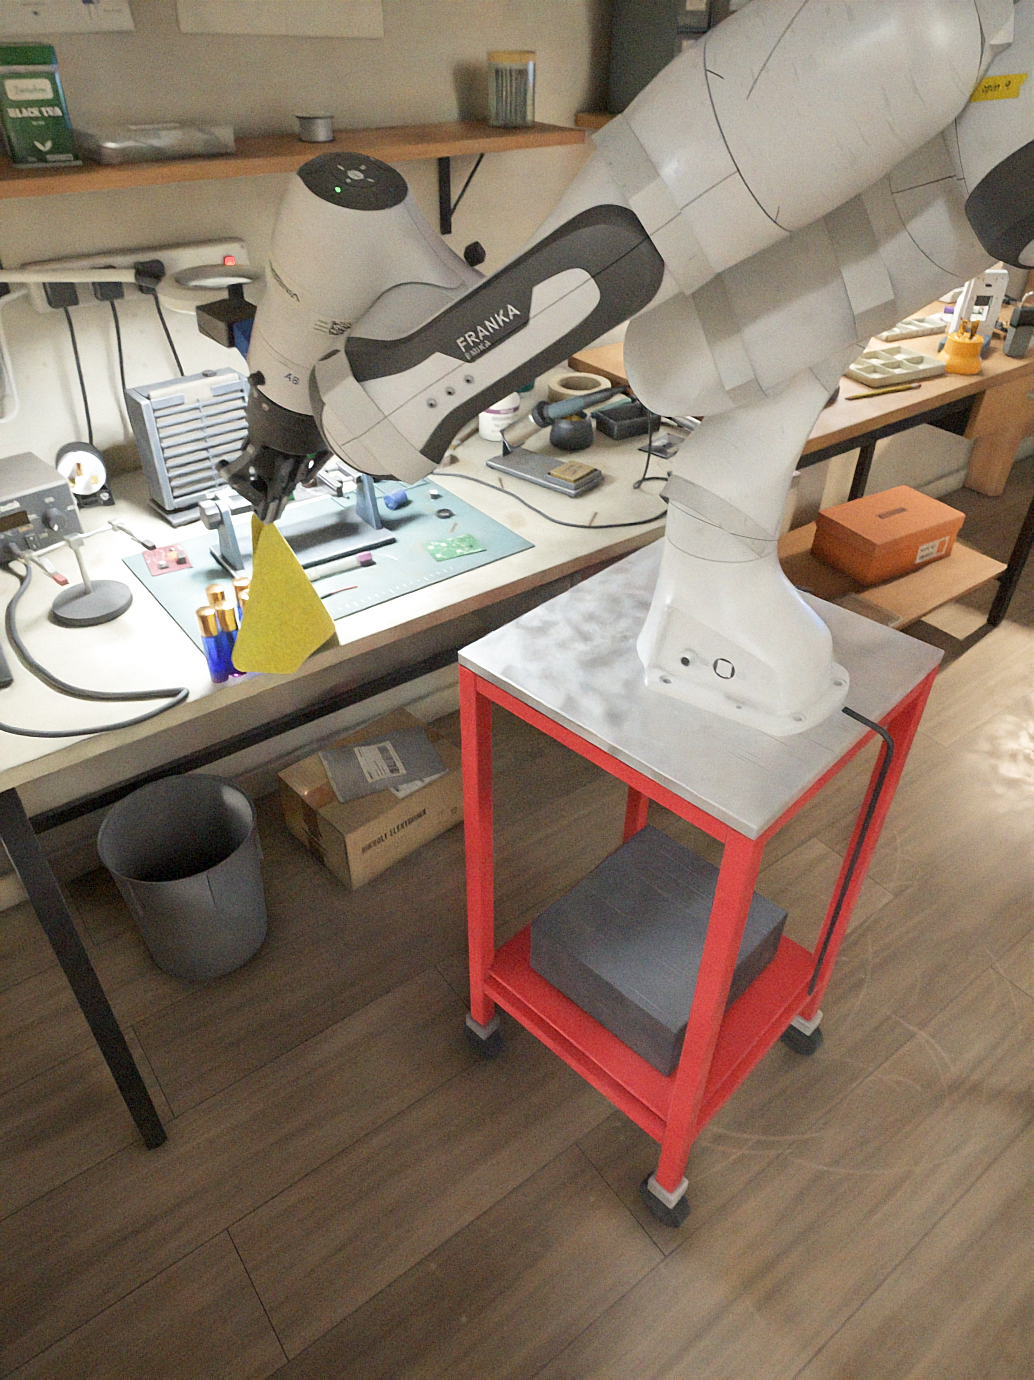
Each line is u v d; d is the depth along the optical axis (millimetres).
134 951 1608
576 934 1255
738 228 501
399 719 1882
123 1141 1347
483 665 982
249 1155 1334
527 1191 1299
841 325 690
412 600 1133
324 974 1576
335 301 636
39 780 1604
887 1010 1535
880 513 2350
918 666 991
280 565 929
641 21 1465
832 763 883
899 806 1915
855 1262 1233
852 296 649
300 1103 1396
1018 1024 1518
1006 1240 1257
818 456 1569
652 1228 1263
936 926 1673
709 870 1348
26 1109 1383
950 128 495
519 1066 1448
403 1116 1382
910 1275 1221
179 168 1107
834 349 715
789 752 878
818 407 824
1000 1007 1543
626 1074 1204
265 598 930
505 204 1596
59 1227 1254
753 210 491
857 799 1930
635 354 748
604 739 891
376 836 1691
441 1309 1183
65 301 1216
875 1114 1394
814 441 1505
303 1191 1295
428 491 1365
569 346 536
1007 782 1977
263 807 1888
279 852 1793
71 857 1705
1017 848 1826
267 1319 1172
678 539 895
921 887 1745
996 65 459
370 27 1326
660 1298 1196
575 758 2019
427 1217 1270
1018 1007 1543
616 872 1342
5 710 955
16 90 1036
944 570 2365
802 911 1696
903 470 2862
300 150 1211
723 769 858
